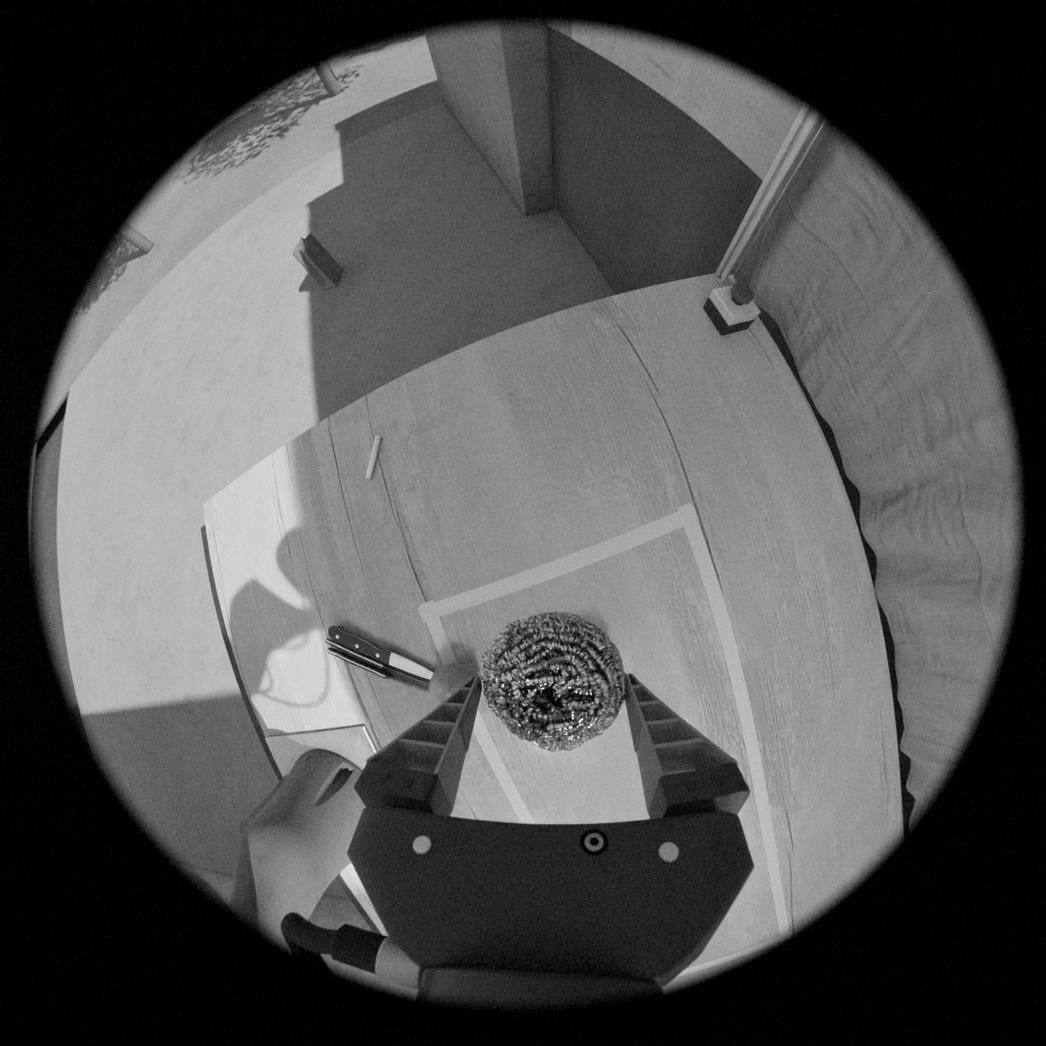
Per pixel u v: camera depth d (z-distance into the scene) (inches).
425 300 58.55
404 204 63.57
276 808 12.90
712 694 16.65
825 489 16.84
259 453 60.20
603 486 18.57
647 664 17.34
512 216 58.87
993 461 7.43
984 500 7.98
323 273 57.43
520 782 17.37
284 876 9.71
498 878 2.21
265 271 68.00
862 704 14.91
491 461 19.42
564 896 2.00
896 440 12.08
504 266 57.36
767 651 16.46
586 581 18.20
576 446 18.94
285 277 66.05
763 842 14.65
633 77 18.83
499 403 19.70
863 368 12.51
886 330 10.22
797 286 14.63
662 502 18.11
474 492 19.36
